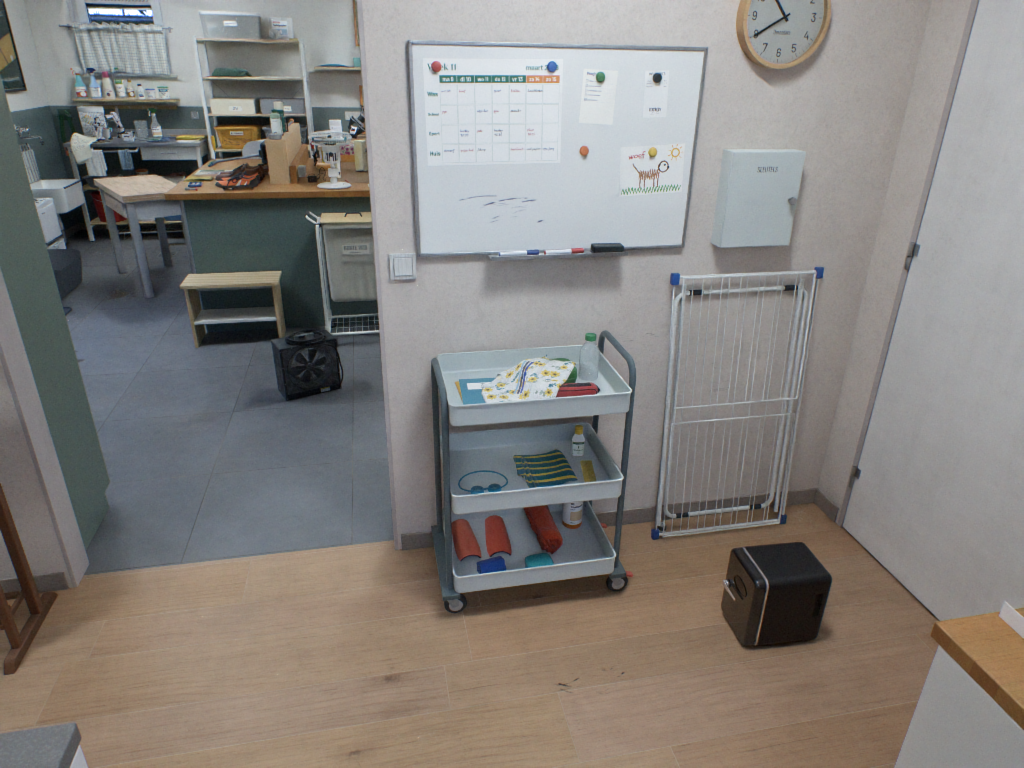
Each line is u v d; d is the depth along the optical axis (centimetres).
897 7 214.9
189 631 221.8
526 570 224.4
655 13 201.2
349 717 194.1
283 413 357.2
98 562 250.8
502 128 204.2
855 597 241.7
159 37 653.2
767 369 261.2
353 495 291.9
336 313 471.2
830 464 281.8
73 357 257.0
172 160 703.4
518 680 206.7
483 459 238.8
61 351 247.6
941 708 109.6
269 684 203.7
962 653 104.7
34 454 216.8
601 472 232.7
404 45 191.2
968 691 104.1
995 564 208.0
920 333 230.3
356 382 392.7
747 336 253.3
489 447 246.0
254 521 274.5
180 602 233.4
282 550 258.8
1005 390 200.5
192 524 272.0
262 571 248.1
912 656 218.0
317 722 192.5
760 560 217.2
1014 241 194.4
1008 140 194.0
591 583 245.6
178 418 350.2
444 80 195.6
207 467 309.5
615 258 230.1
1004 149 195.4
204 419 349.8
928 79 219.7
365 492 294.1
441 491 245.2
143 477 301.3
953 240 214.7
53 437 236.9
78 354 421.3
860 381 260.7
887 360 246.1
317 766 180.6
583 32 199.3
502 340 233.9
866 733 192.6
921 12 217.1
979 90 202.0
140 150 693.8
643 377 251.4
